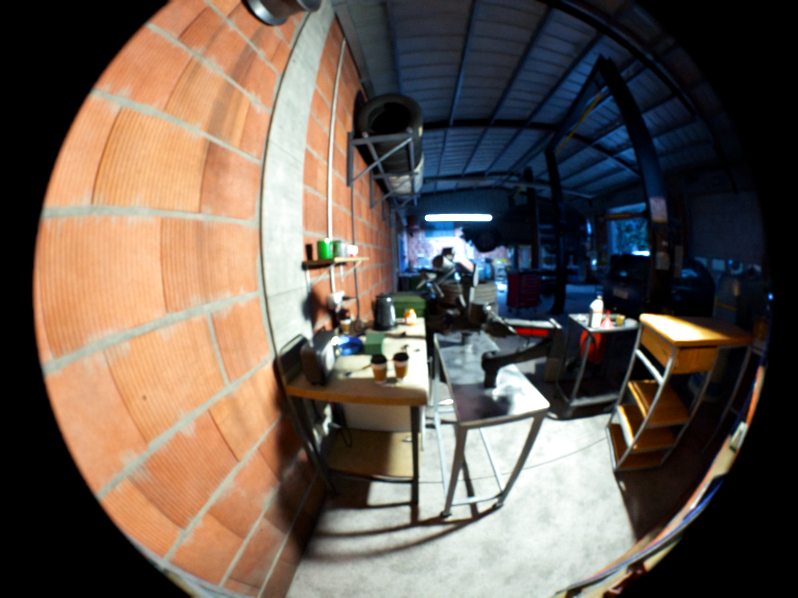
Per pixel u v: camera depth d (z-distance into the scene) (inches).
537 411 21.81
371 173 94.13
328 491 33.53
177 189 10.71
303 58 22.97
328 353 30.90
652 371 22.14
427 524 25.86
